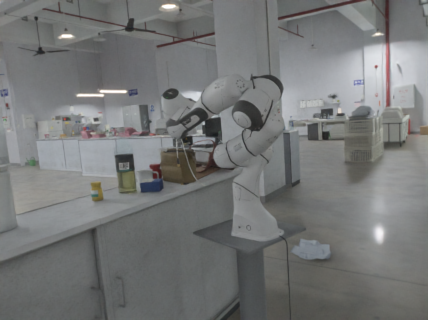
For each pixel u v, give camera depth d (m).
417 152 8.188
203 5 9.484
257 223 1.384
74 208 1.487
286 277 2.609
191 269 1.792
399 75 12.442
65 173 9.120
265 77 1.175
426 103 12.119
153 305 1.562
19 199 6.220
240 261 1.483
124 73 13.632
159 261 1.591
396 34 12.303
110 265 1.359
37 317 1.138
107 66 14.103
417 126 12.373
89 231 1.299
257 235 1.390
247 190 1.423
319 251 2.966
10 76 11.408
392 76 12.568
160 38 12.738
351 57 13.225
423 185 5.050
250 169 1.440
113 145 7.745
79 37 11.598
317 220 3.856
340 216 3.934
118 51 13.632
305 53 14.155
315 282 2.502
